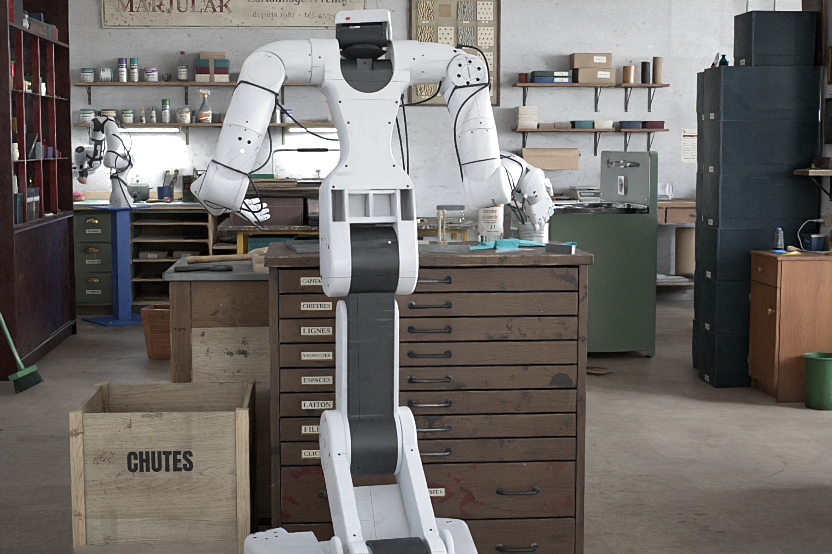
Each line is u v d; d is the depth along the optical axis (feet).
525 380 11.577
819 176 22.643
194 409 12.915
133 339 28.346
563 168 34.431
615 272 25.622
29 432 19.173
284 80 9.504
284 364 11.398
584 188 33.835
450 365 12.478
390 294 9.528
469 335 11.497
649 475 16.699
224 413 11.507
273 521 11.532
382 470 9.639
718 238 22.443
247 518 11.598
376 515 9.509
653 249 25.697
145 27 33.625
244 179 9.147
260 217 11.031
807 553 13.480
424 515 9.149
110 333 29.242
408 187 9.504
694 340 24.645
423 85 34.327
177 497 11.551
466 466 11.615
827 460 17.459
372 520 9.471
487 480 11.643
